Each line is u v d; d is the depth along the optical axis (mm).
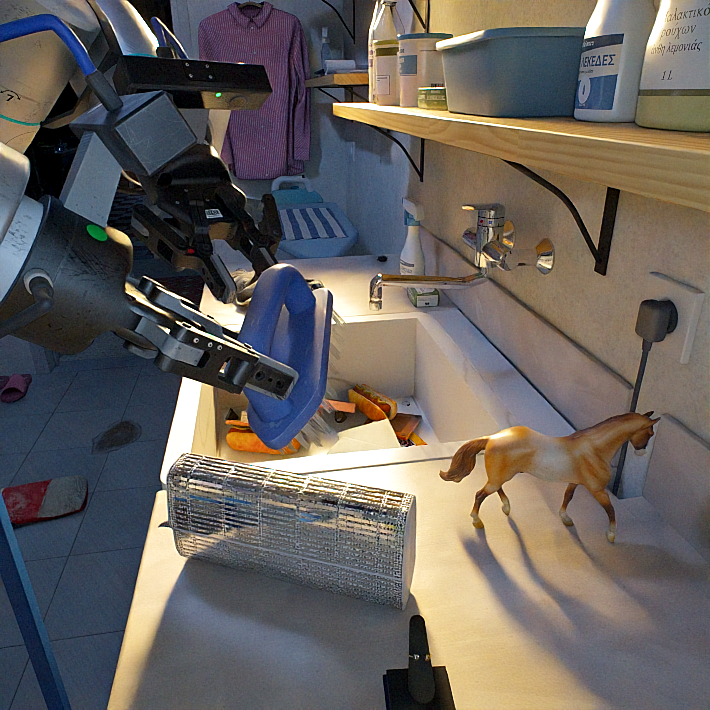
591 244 773
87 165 291
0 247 267
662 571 616
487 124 569
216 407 1239
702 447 619
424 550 648
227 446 1203
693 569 618
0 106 513
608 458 618
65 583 1780
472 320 1279
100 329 298
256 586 603
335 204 2764
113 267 296
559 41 631
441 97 923
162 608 579
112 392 2918
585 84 561
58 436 2549
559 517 695
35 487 2162
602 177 387
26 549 1915
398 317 1316
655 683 500
